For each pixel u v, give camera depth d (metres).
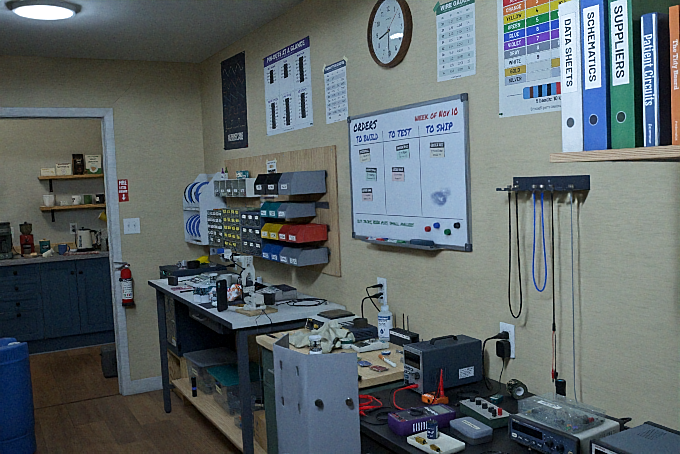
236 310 3.125
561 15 1.278
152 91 4.765
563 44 1.279
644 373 1.746
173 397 4.674
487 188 2.246
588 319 1.902
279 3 3.374
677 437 1.470
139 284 4.778
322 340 2.654
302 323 3.101
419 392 2.133
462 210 2.355
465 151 2.311
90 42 4.049
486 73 2.207
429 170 2.509
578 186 1.899
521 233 2.119
